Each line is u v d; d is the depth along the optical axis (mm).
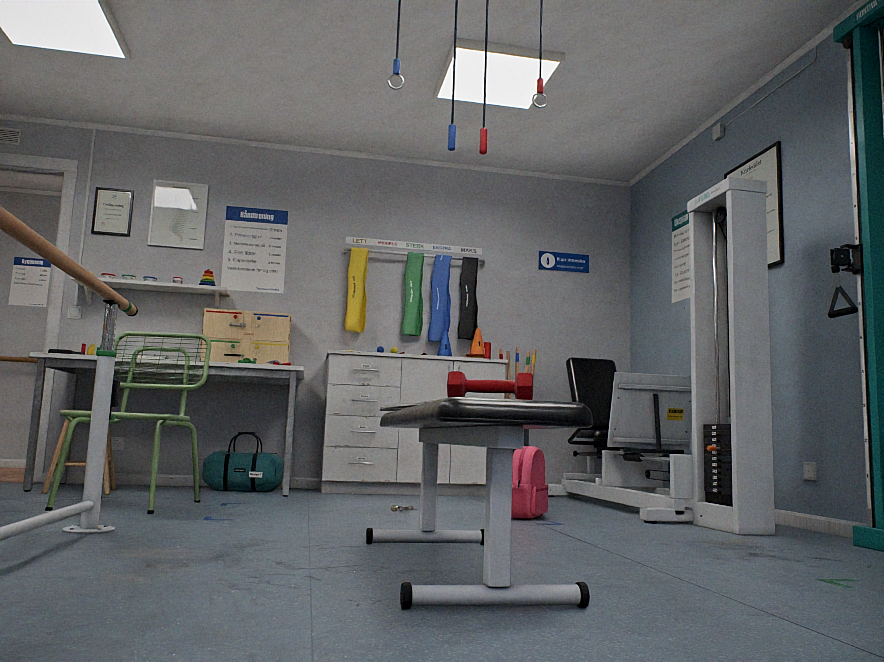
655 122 4522
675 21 3440
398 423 2086
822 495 3311
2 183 6113
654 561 2283
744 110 4118
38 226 6224
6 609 1414
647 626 1459
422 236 5198
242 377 4744
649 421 4078
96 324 4689
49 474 3806
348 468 4458
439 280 5089
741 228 3264
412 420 1799
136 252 4798
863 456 3082
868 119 2961
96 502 2527
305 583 1759
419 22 3524
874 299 2852
